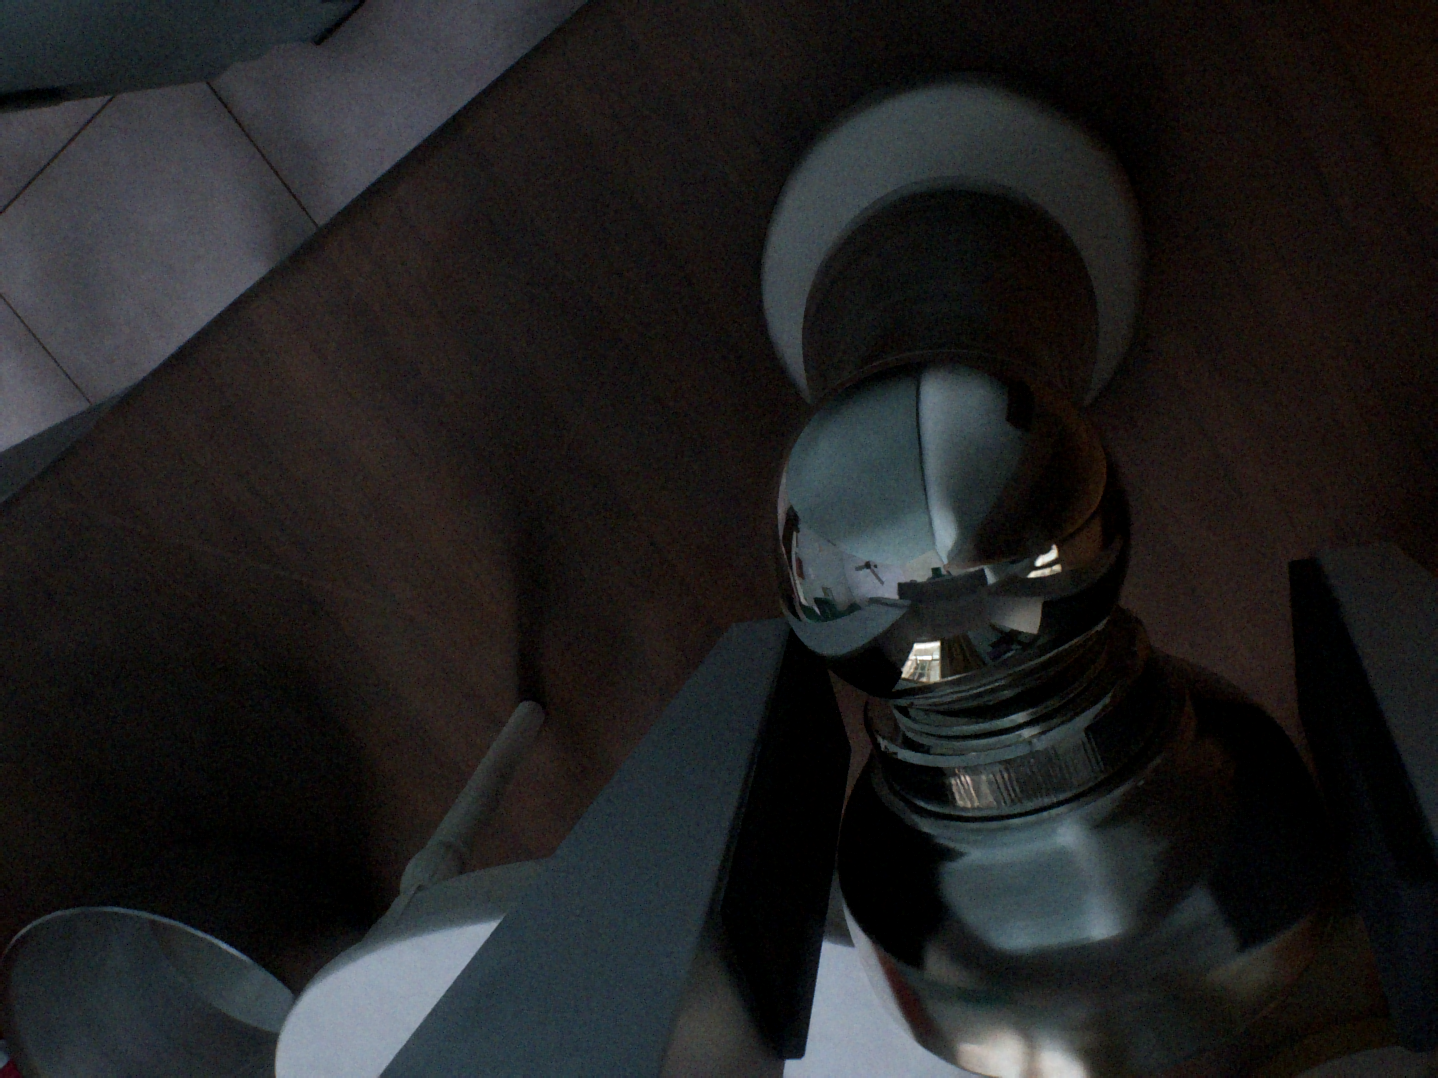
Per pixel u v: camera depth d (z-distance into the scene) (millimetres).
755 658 97
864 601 73
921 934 80
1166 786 77
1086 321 113
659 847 80
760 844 80
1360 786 72
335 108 923
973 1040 79
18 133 981
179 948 241
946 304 100
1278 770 80
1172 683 84
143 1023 237
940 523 70
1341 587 84
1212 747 79
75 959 224
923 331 97
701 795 84
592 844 82
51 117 970
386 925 153
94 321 1041
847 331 107
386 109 916
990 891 77
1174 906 73
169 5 647
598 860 81
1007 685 75
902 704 79
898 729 84
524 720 195
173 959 243
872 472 72
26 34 567
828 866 94
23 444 676
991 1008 77
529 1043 68
